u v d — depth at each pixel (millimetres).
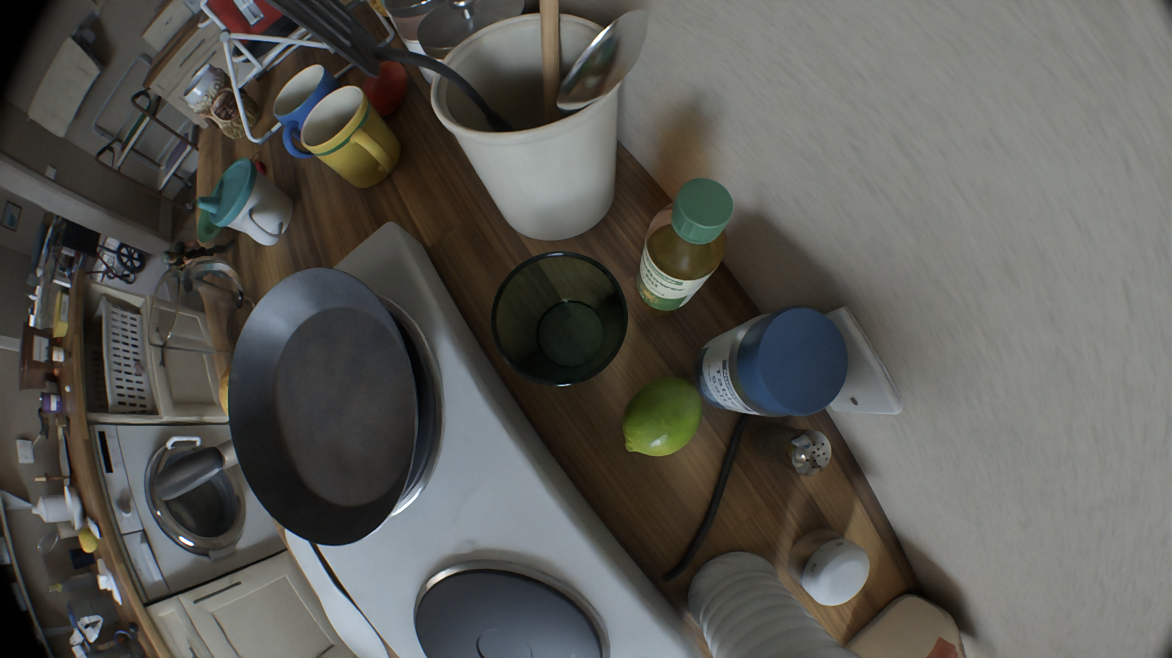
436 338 255
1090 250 52
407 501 232
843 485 302
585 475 306
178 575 444
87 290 437
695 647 229
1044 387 90
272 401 232
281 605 743
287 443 226
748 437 311
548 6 184
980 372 128
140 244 1090
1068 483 80
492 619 211
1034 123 54
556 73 233
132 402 570
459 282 334
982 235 98
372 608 217
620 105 304
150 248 1184
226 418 1015
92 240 735
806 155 167
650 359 323
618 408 316
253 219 276
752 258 286
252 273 339
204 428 886
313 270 213
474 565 224
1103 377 57
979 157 82
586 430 313
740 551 285
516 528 233
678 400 265
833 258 198
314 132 282
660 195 348
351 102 294
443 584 215
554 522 234
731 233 291
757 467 306
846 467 304
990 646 155
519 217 295
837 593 227
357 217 348
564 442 311
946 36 64
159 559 407
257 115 380
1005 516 131
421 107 372
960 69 68
